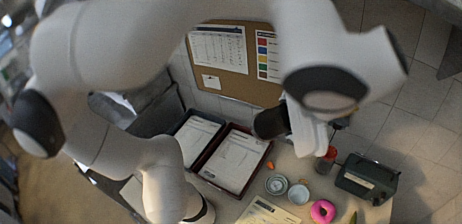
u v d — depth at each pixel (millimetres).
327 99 191
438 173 493
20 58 3836
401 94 472
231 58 769
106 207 1415
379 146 650
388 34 153
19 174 1650
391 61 150
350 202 621
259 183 757
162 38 162
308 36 174
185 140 959
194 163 816
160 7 149
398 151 599
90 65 133
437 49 302
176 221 362
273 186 730
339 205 624
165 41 168
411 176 614
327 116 290
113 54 134
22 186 1484
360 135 679
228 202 710
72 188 1555
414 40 346
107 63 137
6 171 1247
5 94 2260
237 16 237
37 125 139
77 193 1511
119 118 942
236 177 771
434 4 133
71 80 141
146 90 951
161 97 1039
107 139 303
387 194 498
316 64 164
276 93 771
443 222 457
